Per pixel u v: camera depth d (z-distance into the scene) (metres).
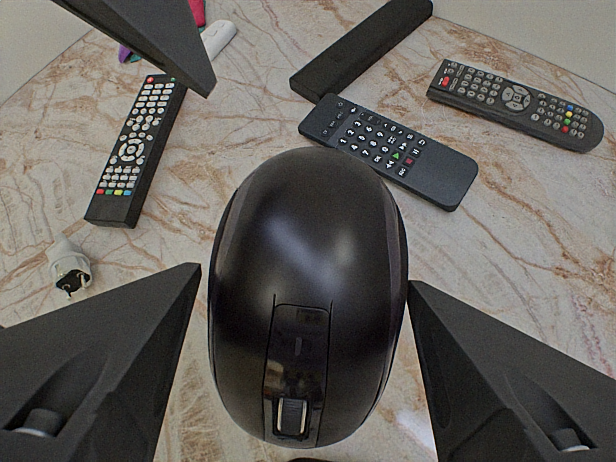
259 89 0.376
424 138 0.297
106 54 0.448
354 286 0.074
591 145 0.280
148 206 0.329
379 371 0.081
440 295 0.090
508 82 0.318
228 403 0.089
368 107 0.346
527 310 0.247
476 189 0.294
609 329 0.233
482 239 0.275
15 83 0.440
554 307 0.245
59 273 0.270
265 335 0.074
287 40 0.407
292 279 0.073
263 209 0.079
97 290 0.299
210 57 0.400
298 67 0.384
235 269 0.077
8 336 0.052
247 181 0.089
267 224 0.077
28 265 0.320
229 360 0.079
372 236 0.078
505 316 0.248
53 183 0.360
